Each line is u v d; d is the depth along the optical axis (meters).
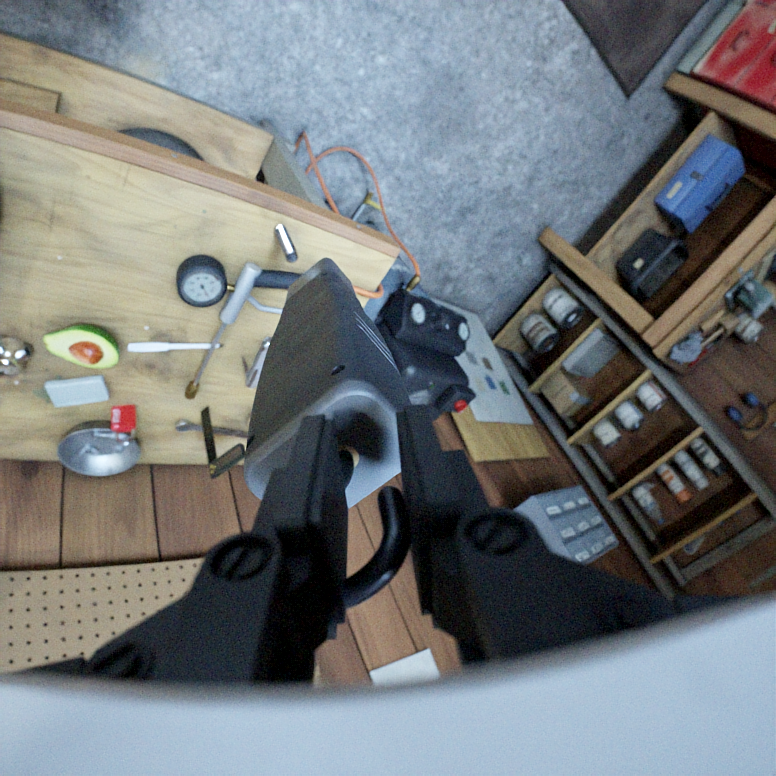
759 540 1.518
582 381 2.338
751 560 1.530
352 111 1.197
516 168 1.618
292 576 0.056
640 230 1.811
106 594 0.541
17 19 0.617
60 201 0.365
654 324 1.499
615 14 1.165
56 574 0.512
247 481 0.115
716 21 1.262
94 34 0.736
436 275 1.942
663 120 1.664
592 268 1.763
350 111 1.194
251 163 1.000
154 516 0.706
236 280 0.551
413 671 0.767
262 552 0.057
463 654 0.058
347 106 1.177
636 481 1.721
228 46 0.907
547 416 2.119
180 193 0.426
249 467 0.114
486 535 0.055
